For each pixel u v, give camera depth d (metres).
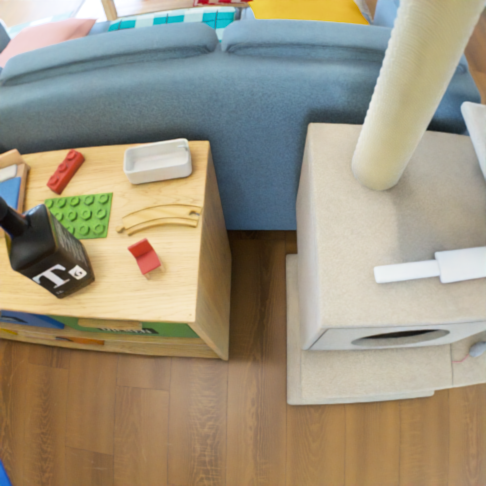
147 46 0.622
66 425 1.104
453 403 1.101
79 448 1.074
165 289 0.622
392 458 1.046
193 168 0.712
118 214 0.679
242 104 0.672
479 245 0.552
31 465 1.037
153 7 1.742
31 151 0.781
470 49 1.805
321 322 0.517
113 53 0.627
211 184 0.785
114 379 1.170
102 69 0.647
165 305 0.612
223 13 1.187
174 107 0.678
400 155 0.503
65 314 0.609
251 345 1.209
